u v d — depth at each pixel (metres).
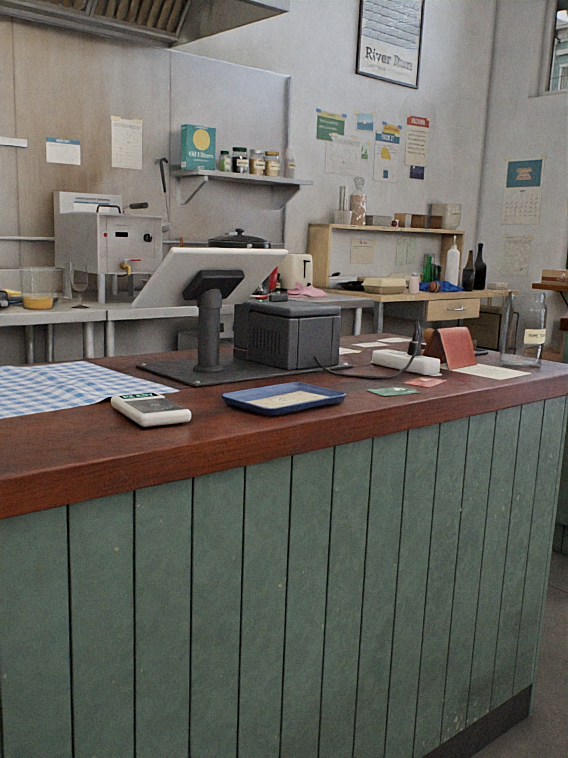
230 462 1.012
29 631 0.914
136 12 3.081
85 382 1.259
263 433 1.042
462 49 4.639
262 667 1.197
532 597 1.760
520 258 4.823
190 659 1.097
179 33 3.239
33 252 3.092
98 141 3.191
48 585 0.920
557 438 1.702
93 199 3.016
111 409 1.120
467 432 1.465
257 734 1.217
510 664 1.747
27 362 3.090
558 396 1.571
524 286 4.823
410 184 4.545
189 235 3.572
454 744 1.654
